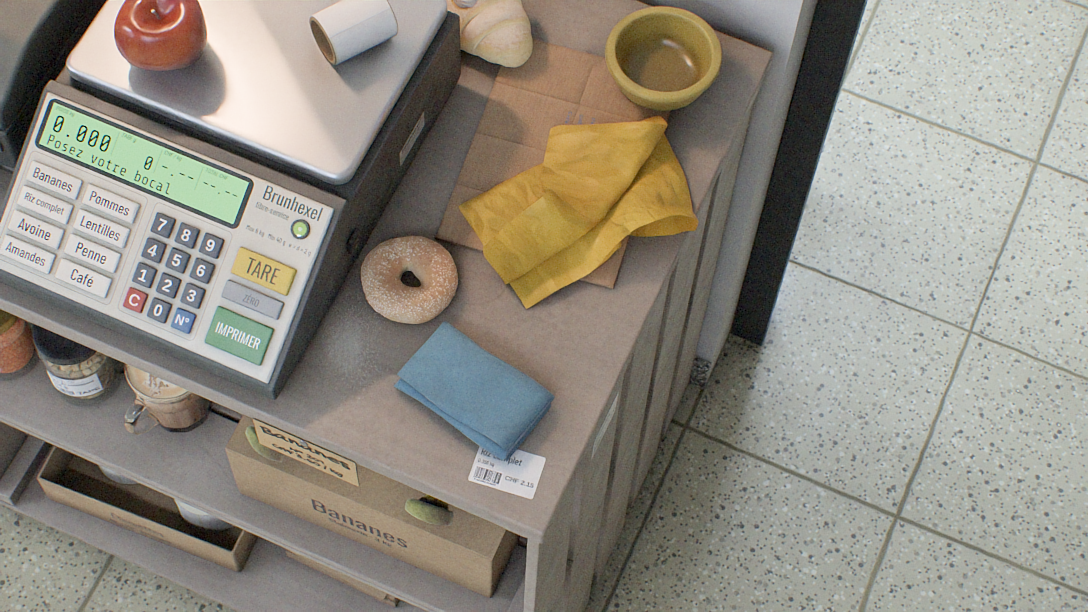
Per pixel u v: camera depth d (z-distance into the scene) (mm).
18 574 2328
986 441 2448
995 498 2412
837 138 2658
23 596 2315
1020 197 2622
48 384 2007
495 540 1814
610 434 1799
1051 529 2394
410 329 1628
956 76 2713
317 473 1841
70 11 1628
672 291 1828
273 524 1941
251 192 1554
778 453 2432
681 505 2395
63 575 2329
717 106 1743
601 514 2026
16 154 1640
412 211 1682
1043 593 2354
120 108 1583
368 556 1928
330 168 1547
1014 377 2492
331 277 1591
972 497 2411
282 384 1577
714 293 2255
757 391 2472
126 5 1538
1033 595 2353
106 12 1613
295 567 2303
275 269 1548
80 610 2309
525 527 1548
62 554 2341
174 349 1575
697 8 1793
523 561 1931
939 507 2404
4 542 2347
